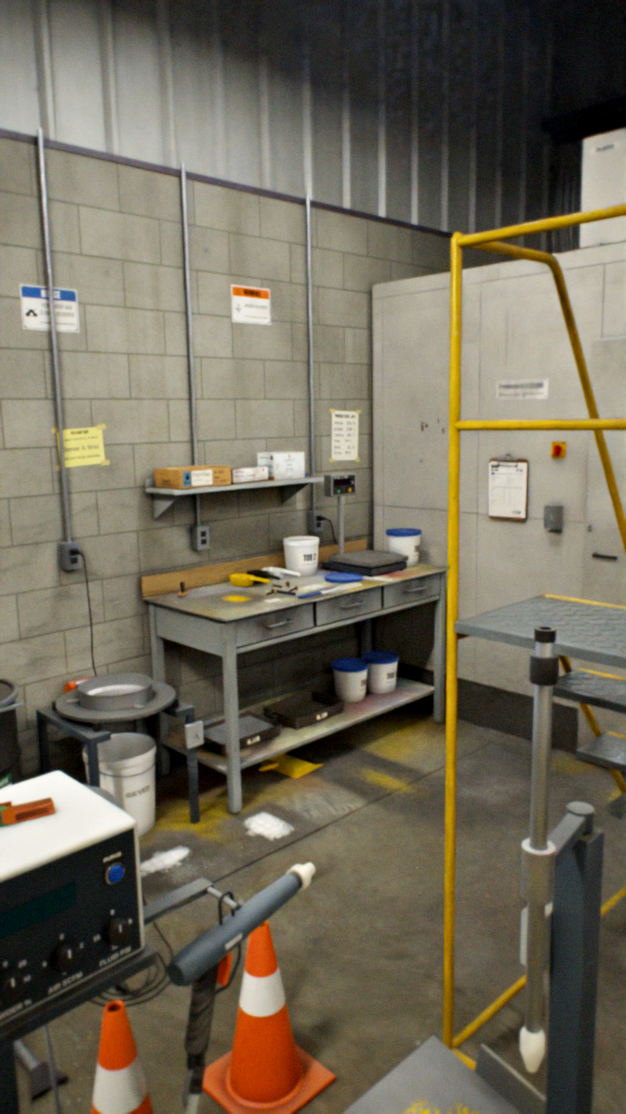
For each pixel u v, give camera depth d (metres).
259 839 3.396
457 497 1.848
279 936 2.759
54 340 3.430
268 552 4.429
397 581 4.171
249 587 4.060
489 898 2.953
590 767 4.023
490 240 1.699
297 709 4.324
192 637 3.662
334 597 3.898
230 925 1.268
